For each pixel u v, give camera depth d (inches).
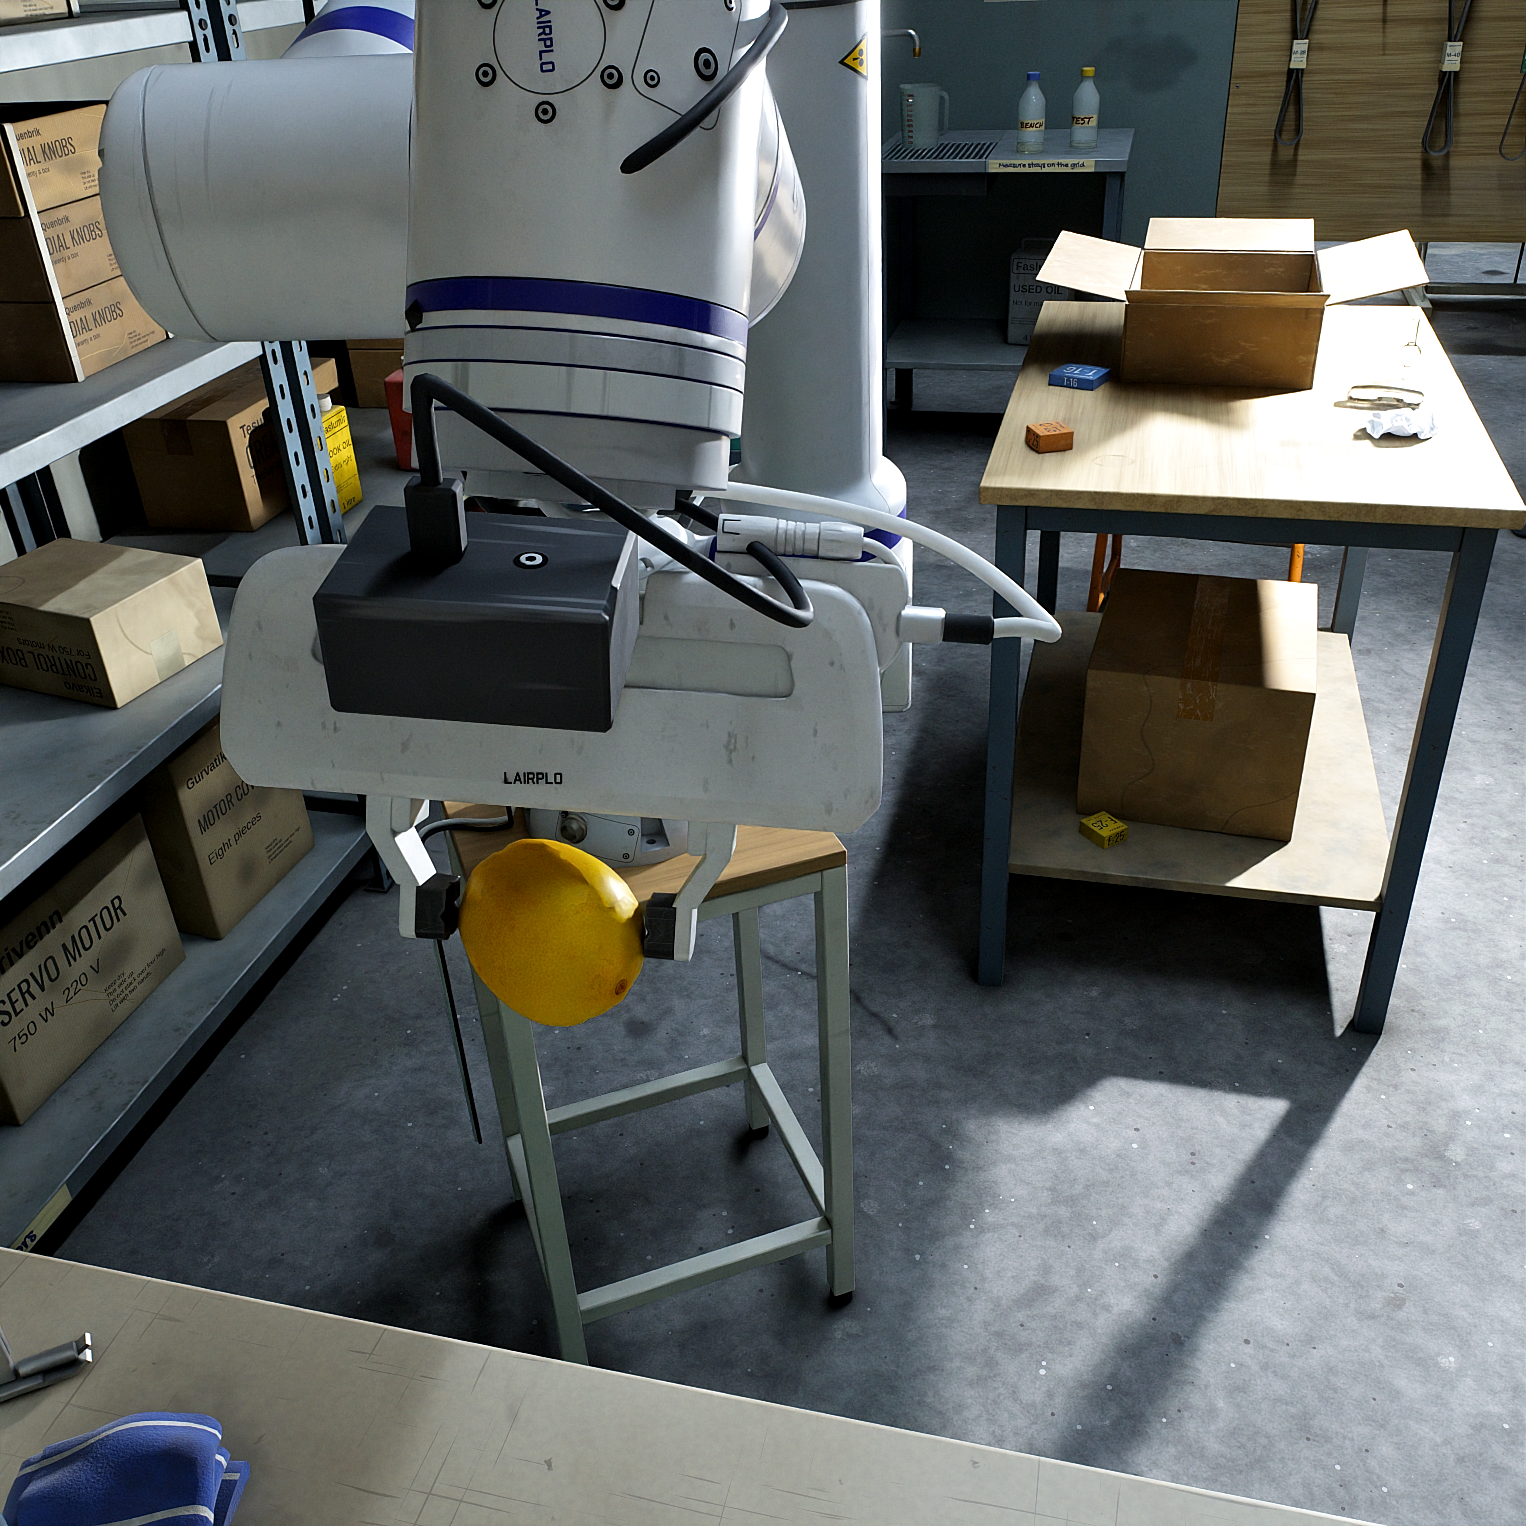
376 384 115.01
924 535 19.12
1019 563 69.78
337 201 19.62
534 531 13.52
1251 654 78.80
